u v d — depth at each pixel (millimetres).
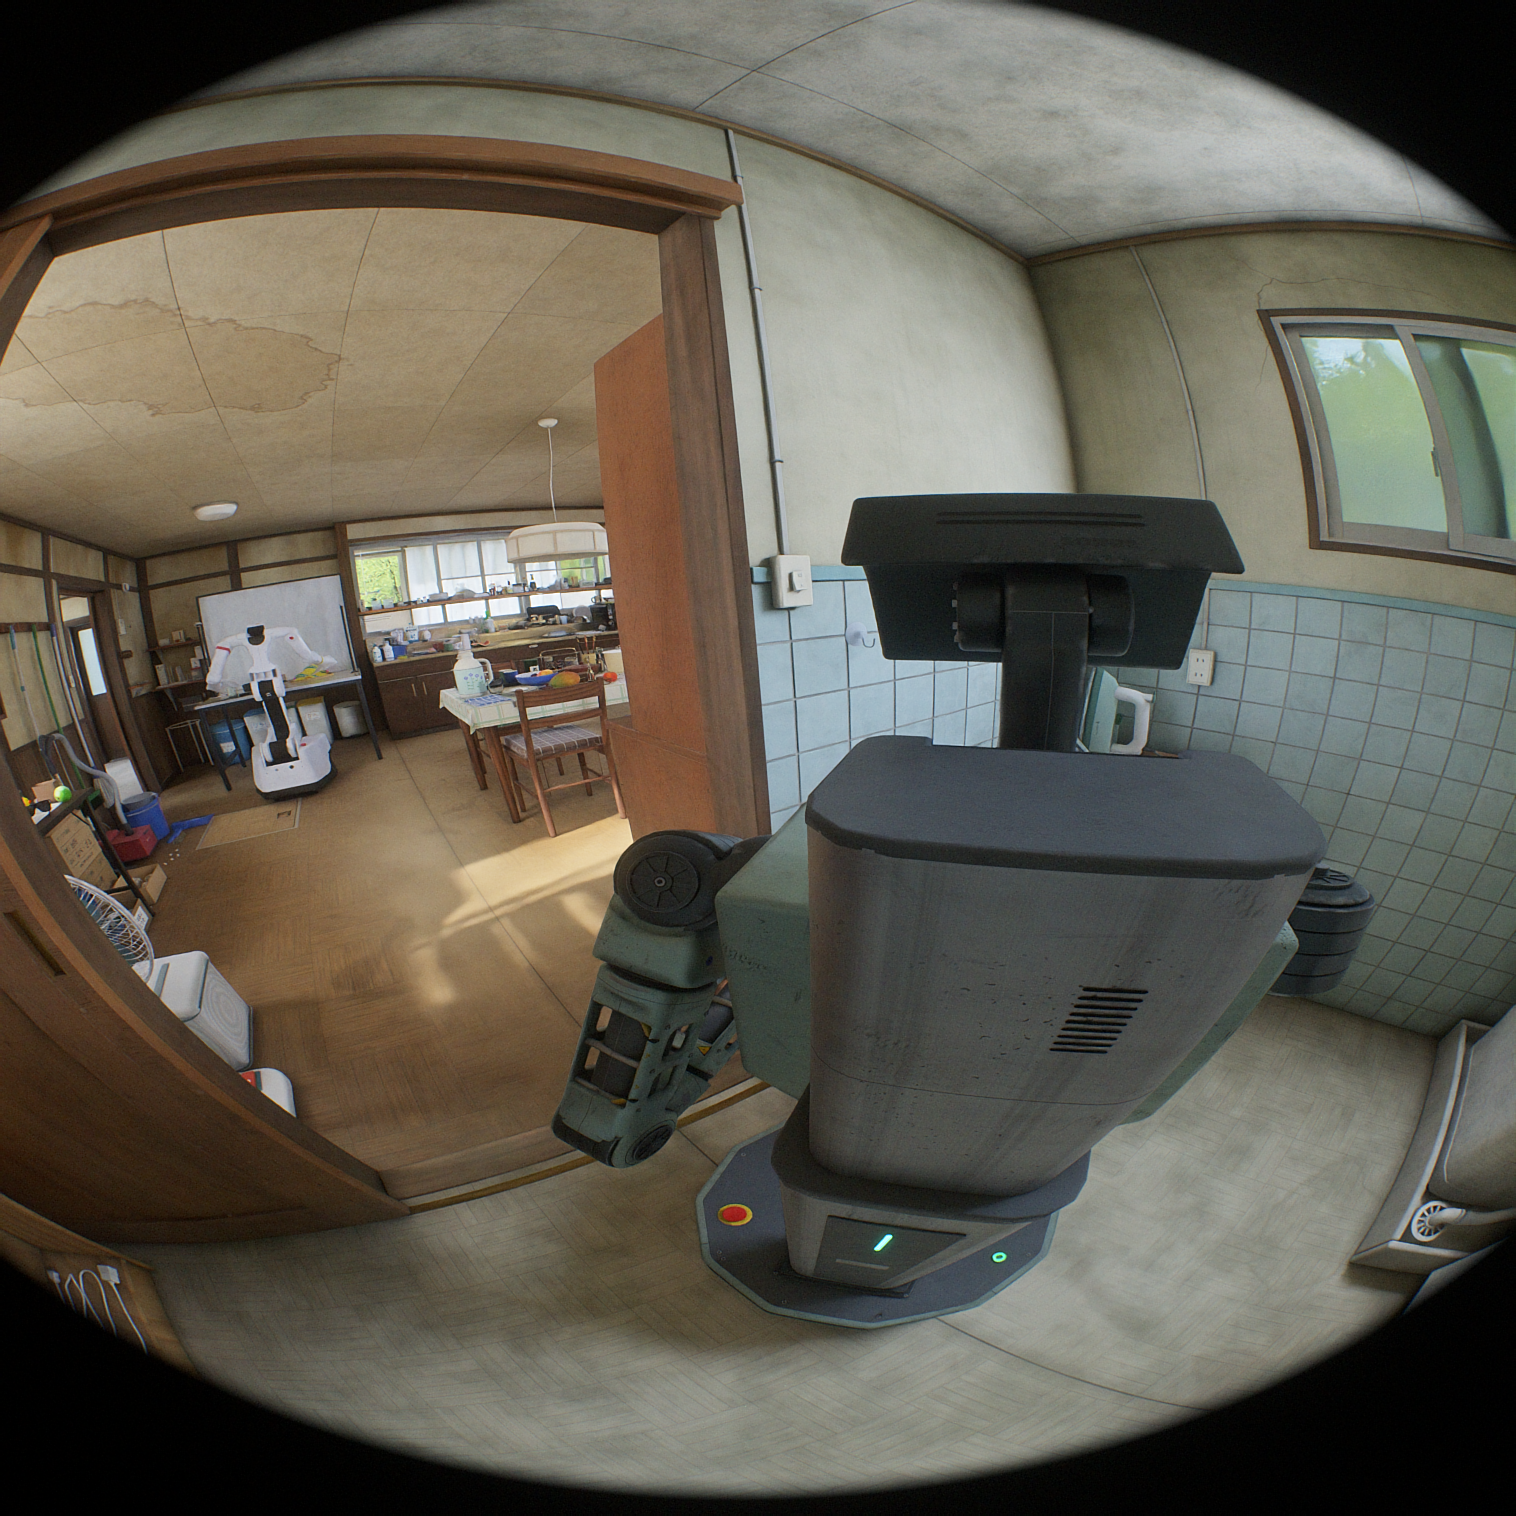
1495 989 472
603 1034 435
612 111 289
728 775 870
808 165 508
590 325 1387
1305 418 671
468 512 4739
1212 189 307
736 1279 400
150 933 1459
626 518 983
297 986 1320
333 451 2224
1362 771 838
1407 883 748
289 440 1882
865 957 137
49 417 712
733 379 623
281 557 4058
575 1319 378
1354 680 820
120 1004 347
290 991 1290
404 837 2482
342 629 4144
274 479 2414
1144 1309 243
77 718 2116
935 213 695
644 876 413
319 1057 1032
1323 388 613
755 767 818
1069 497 243
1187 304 695
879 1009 142
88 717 4058
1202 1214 440
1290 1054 788
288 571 4140
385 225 572
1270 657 967
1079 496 241
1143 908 103
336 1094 911
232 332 815
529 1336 314
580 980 1464
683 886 398
